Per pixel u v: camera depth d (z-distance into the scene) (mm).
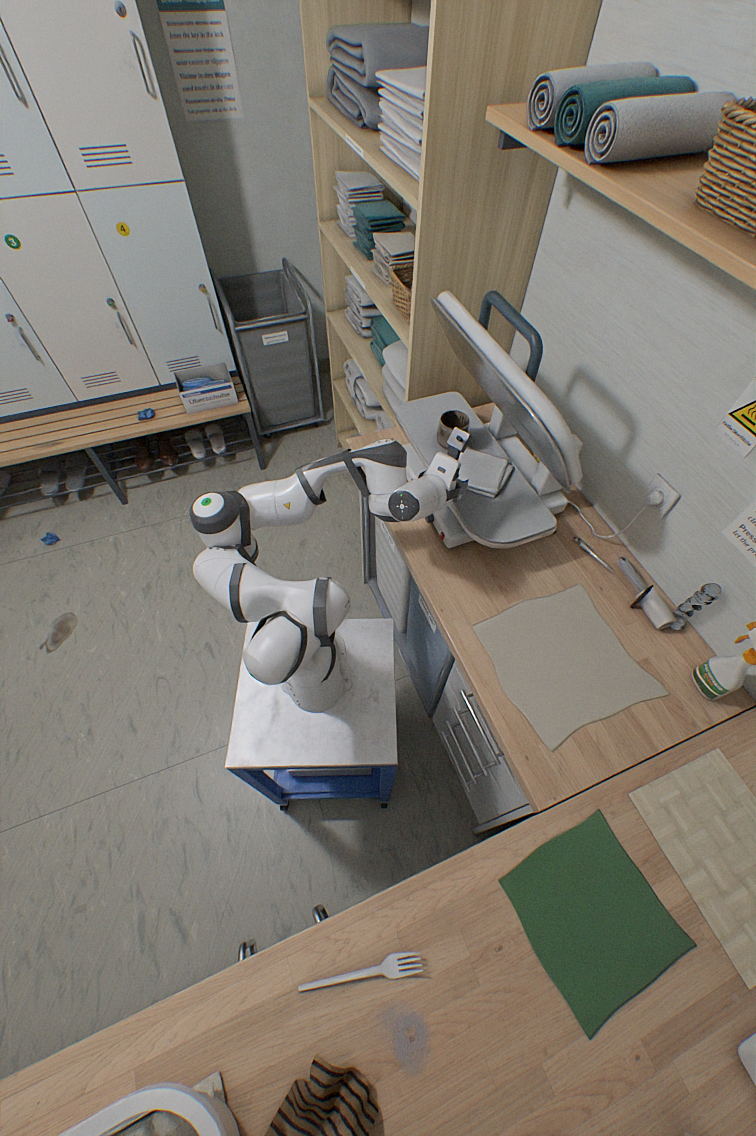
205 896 1603
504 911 859
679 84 808
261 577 944
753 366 882
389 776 1255
